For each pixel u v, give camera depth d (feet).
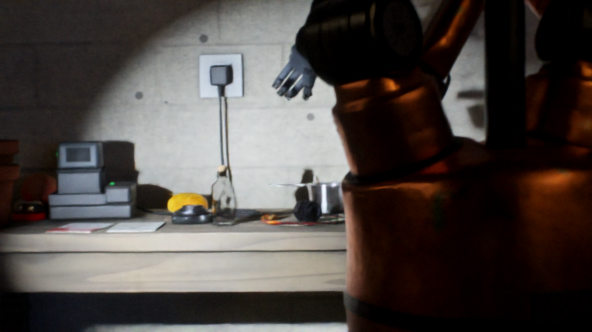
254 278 6.086
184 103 7.320
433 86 4.499
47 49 7.368
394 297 4.348
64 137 7.392
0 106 7.413
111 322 7.439
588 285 4.151
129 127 7.356
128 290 6.142
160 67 7.319
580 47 4.839
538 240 4.109
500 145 4.589
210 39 7.284
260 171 7.308
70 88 7.371
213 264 6.099
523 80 4.598
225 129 7.310
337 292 7.315
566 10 4.913
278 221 6.509
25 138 7.412
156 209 7.318
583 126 4.772
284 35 7.247
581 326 4.132
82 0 7.332
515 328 4.097
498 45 4.569
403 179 4.361
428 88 4.461
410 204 4.306
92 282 6.155
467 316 4.146
